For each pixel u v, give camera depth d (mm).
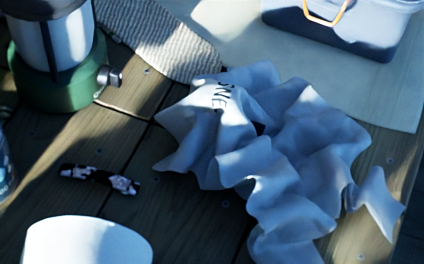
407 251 1749
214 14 998
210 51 953
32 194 820
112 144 866
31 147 858
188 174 846
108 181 817
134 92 913
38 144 861
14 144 859
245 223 811
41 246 670
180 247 790
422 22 1005
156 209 817
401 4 847
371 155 872
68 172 826
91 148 861
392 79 943
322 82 935
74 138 869
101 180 817
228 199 828
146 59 941
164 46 954
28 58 835
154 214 813
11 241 784
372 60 961
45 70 847
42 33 786
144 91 915
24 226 796
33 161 847
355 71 948
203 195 830
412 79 944
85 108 896
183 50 951
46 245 669
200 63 940
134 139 872
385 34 908
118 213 811
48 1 759
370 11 889
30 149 856
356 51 954
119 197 824
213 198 828
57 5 764
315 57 960
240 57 954
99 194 825
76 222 678
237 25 988
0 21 974
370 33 920
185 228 804
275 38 977
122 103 902
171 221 808
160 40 960
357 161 866
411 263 1730
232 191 835
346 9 902
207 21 990
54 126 878
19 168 840
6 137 865
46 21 775
